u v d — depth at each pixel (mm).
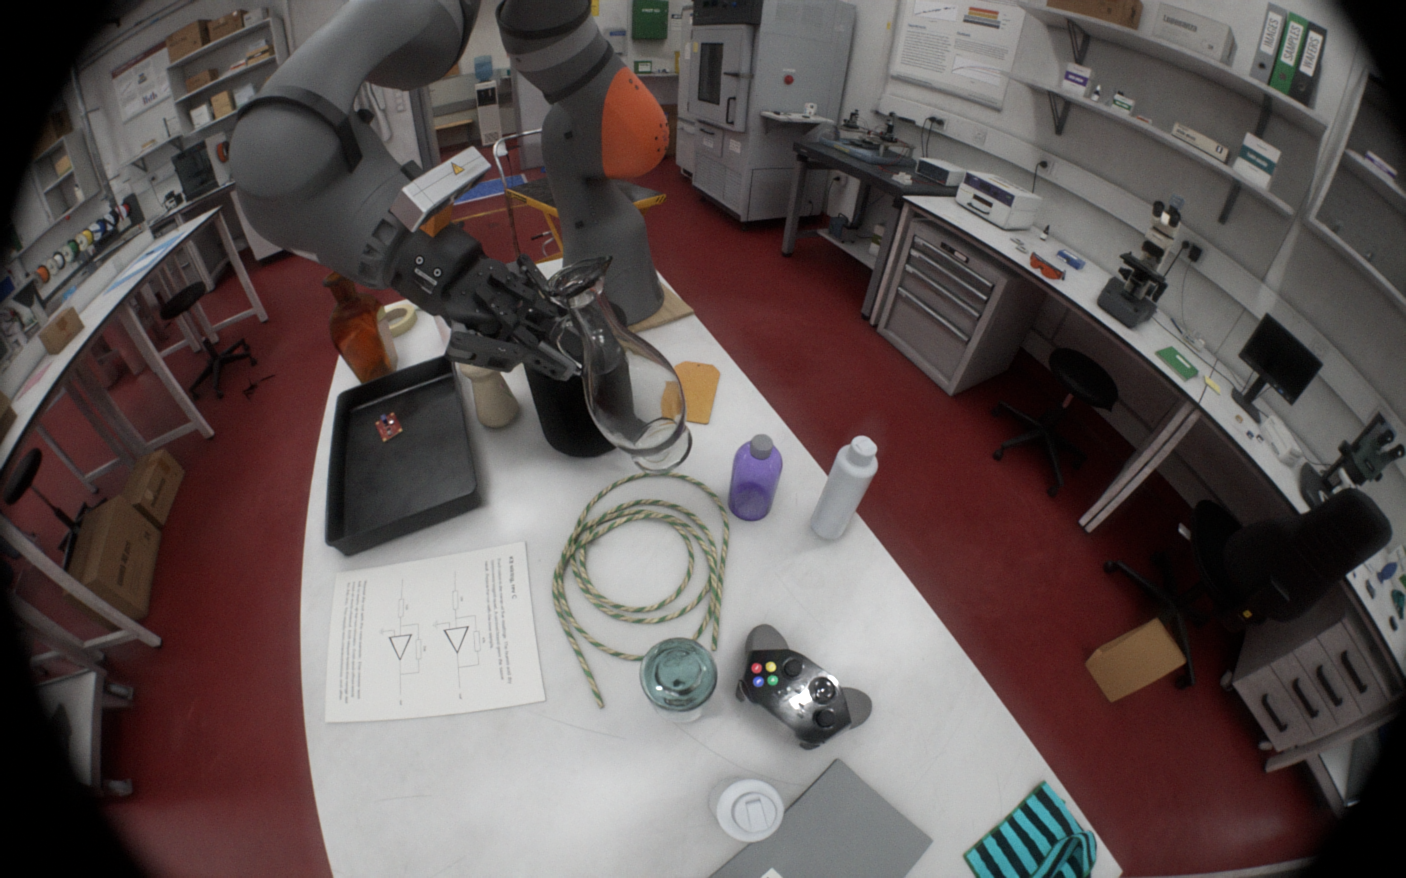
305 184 200
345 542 461
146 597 769
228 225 2612
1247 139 714
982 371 2006
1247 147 727
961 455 1730
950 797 344
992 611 1241
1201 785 663
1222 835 493
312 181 203
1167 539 1427
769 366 2039
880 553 571
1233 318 1105
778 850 307
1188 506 1449
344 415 637
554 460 643
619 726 398
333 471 535
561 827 313
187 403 1214
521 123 3938
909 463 1681
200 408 1517
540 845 295
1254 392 942
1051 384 2093
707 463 663
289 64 166
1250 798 537
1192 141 915
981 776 357
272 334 2020
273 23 1683
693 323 919
